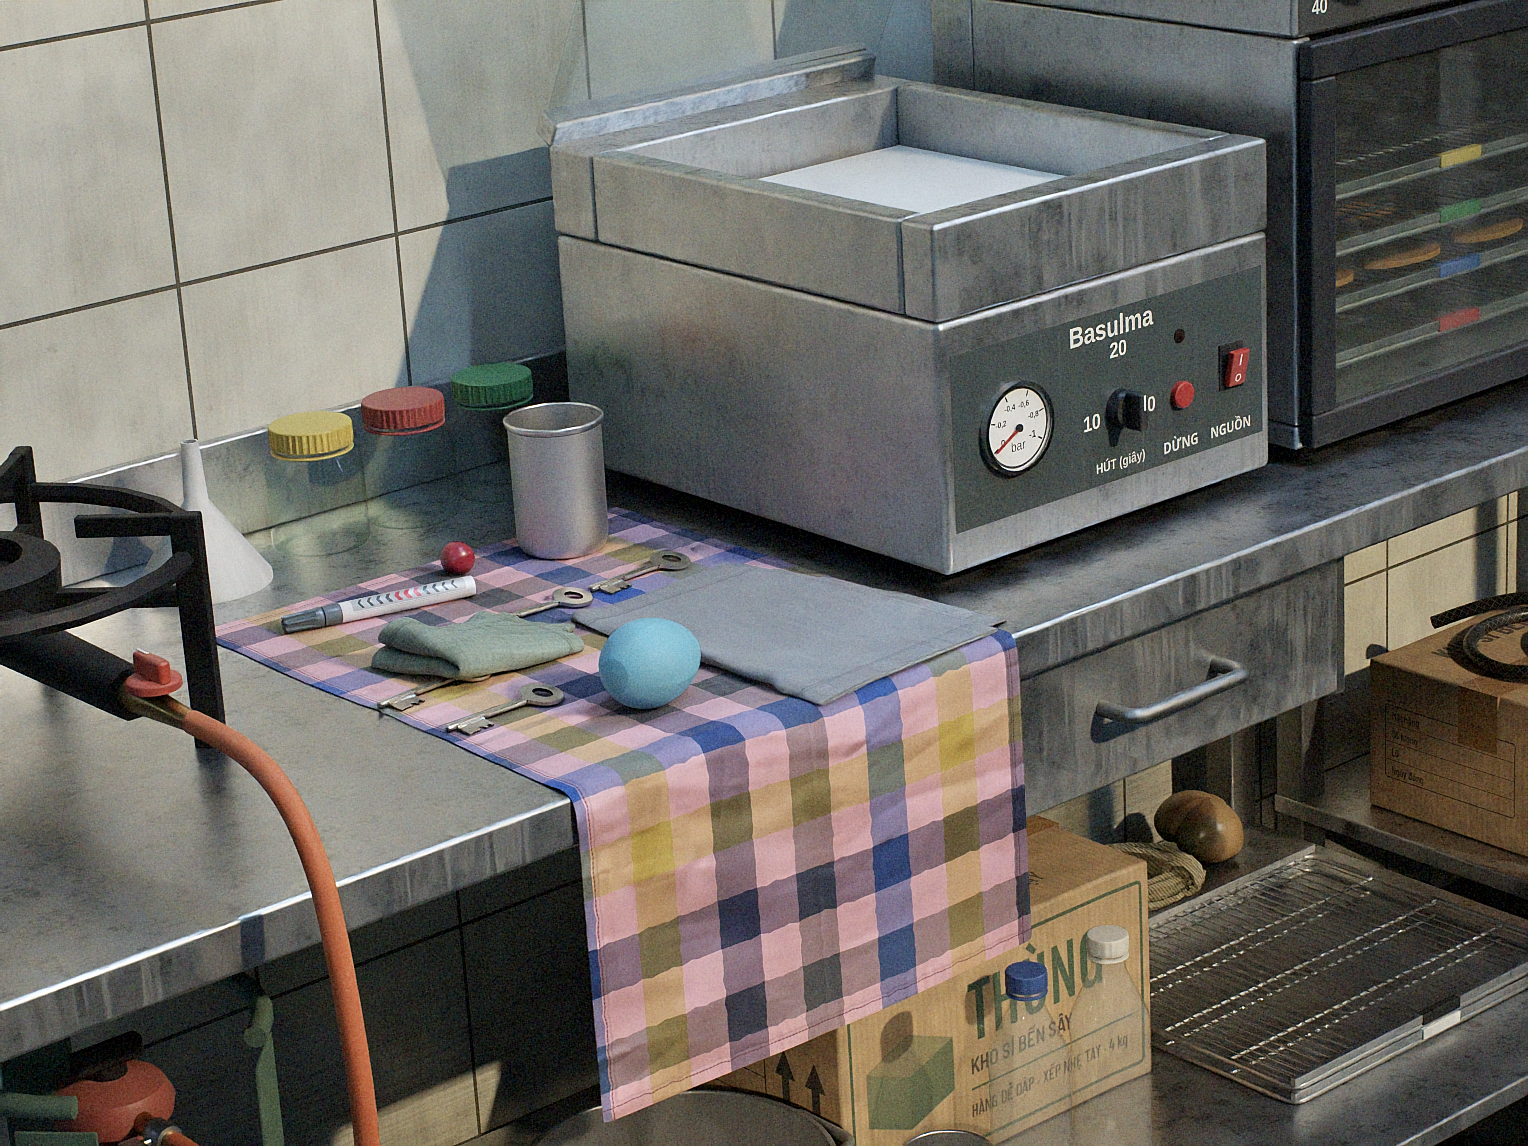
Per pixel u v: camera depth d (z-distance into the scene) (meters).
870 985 2.355
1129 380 2.536
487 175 2.790
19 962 1.969
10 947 1.989
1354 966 3.178
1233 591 2.525
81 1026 1.955
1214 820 3.389
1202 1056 3.028
